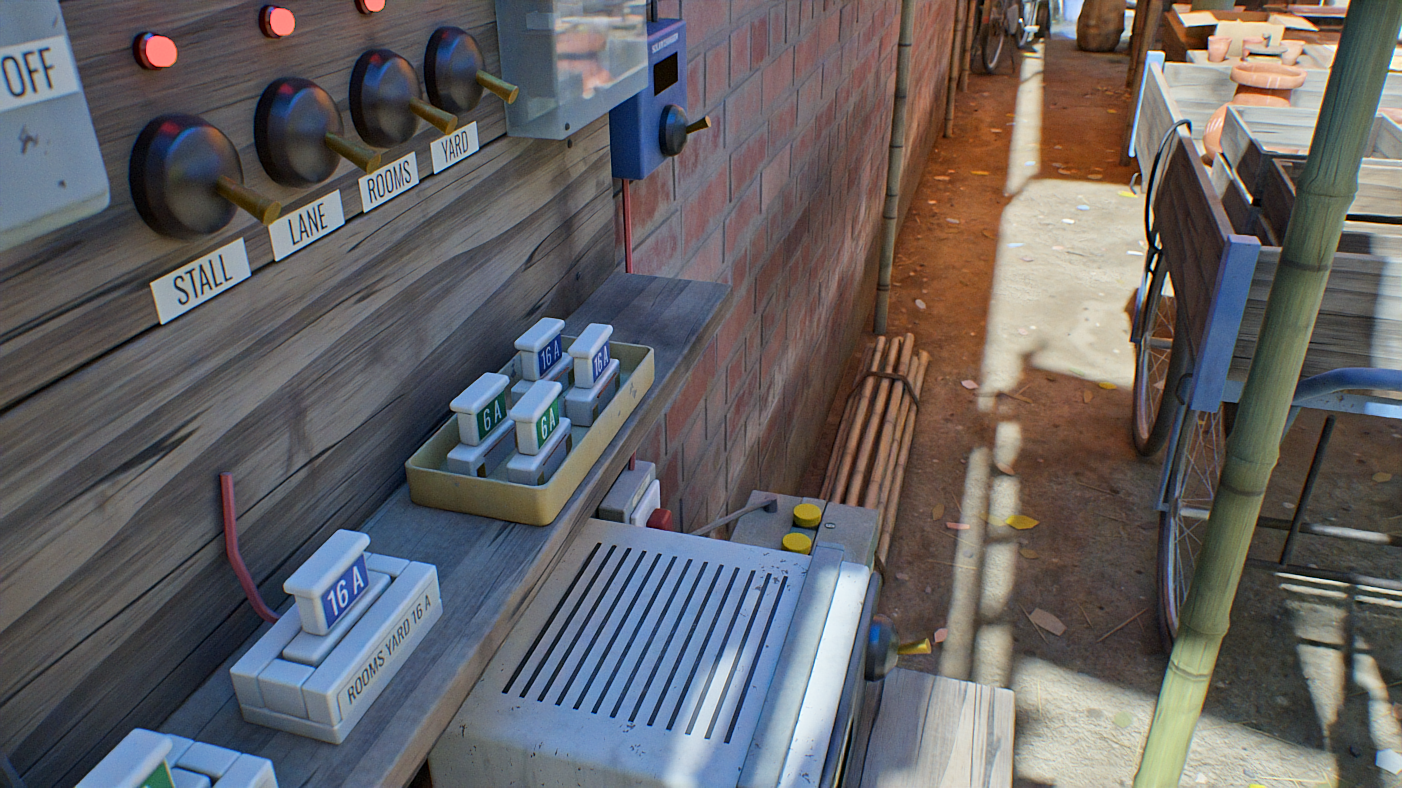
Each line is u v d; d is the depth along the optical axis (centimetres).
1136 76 502.2
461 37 65.8
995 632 218.2
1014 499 261.7
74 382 43.0
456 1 67.8
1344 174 112.3
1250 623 220.0
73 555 44.1
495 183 76.2
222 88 48.9
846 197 280.6
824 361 280.0
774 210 193.3
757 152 173.4
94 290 43.4
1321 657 210.8
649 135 108.8
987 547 244.2
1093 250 417.3
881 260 336.5
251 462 54.3
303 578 49.5
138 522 47.3
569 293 92.3
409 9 62.8
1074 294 377.7
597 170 94.9
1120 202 471.2
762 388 204.5
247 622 55.6
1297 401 156.4
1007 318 359.5
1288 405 126.2
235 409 52.6
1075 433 290.3
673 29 111.9
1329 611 223.2
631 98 105.2
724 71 147.9
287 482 57.4
